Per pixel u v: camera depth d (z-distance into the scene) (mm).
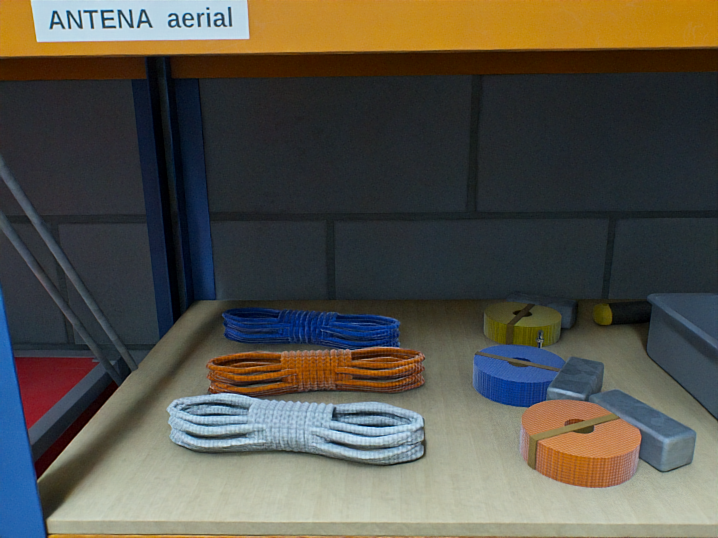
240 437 544
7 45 352
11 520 437
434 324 805
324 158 861
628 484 473
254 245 898
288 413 511
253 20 345
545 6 339
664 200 866
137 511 449
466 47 346
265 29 346
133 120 852
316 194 875
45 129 858
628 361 688
